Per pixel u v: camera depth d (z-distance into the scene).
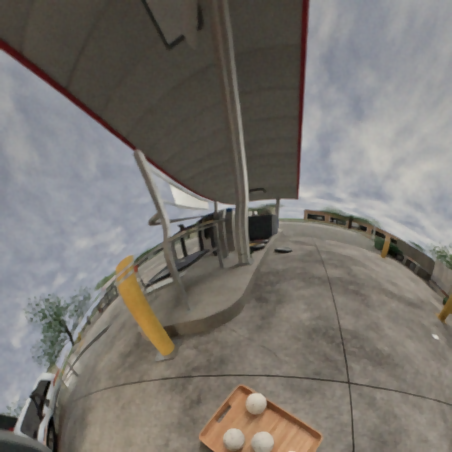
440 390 0.946
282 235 1.955
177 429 0.835
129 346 1.012
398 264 1.893
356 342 1.001
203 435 0.802
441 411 0.903
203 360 0.943
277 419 0.848
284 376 0.917
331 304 1.103
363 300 1.152
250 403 0.765
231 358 0.945
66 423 0.833
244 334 0.995
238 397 0.871
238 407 0.860
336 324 1.039
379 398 0.902
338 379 0.922
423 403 0.909
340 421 0.861
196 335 1.000
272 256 1.402
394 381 0.937
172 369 0.930
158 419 0.847
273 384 0.904
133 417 0.849
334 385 0.911
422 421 0.878
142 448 0.805
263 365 0.933
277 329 1.009
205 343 0.978
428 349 1.047
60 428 0.813
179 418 0.850
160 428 0.835
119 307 1.357
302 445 0.820
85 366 1.029
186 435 0.828
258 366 0.931
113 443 0.806
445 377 0.984
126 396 0.886
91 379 0.951
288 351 0.962
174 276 0.590
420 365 0.989
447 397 0.936
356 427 0.856
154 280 0.652
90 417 0.849
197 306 0.933
